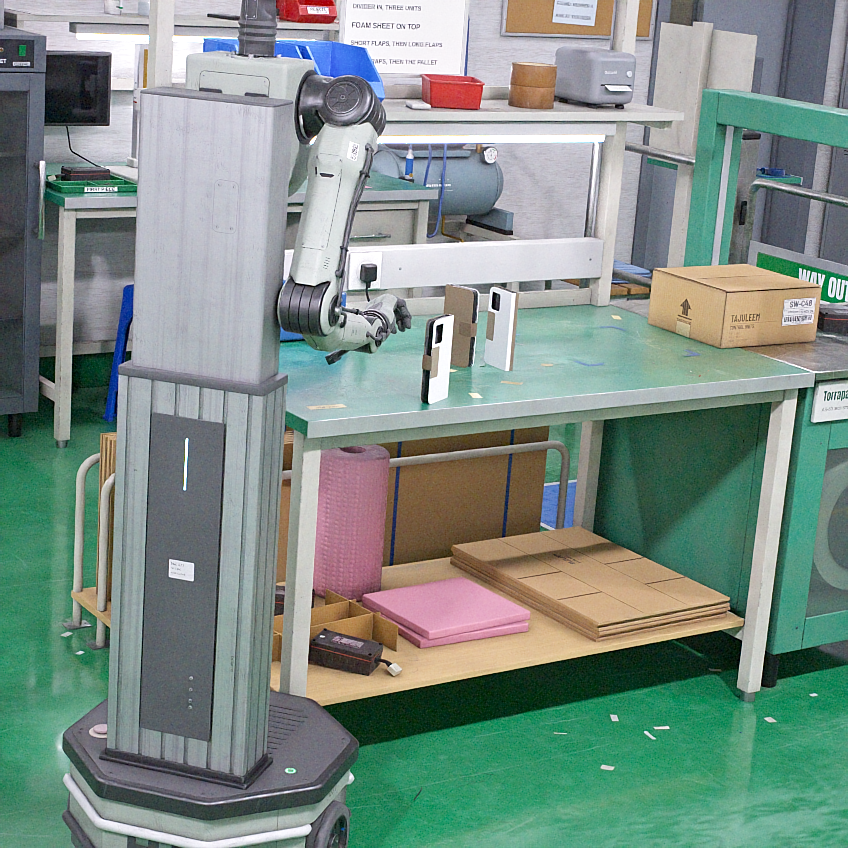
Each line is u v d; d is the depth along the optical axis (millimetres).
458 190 7133
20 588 4917
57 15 6180
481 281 4644
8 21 6187
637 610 4383
